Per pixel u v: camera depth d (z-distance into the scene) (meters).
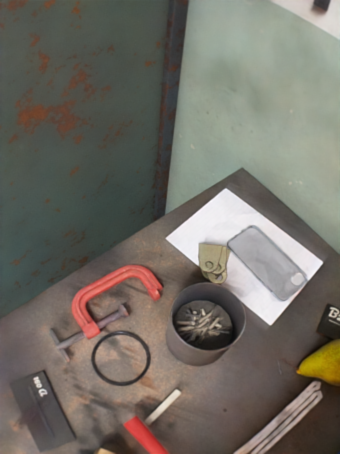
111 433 0.503
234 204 0.740
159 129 0.939
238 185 0.766
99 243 1.178
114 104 0.766
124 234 1.248
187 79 0.799
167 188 1.174
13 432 0.484
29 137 0.675
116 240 1.241
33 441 0.482
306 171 0.682
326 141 0.605
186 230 0.699
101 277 0.637
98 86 0.697
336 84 0.523
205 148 0.900
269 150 0.731
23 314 0.588
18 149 0.678
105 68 0.672
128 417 0.519
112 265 0.650
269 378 0.567
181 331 0.538
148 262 0.659
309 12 0.478
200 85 0.778
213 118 0.810
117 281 0.620
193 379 0.559
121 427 0.510
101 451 0.445
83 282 0.629
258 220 0.724
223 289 0.527
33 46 0.532
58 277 1.158
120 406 0.527
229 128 0.788
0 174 0.691
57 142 0.737
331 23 0.463
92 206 0.999
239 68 0.662
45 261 1.038
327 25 0.470
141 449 0.494
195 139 0.911
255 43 0.597
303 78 0.566
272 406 0.542
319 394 0.550
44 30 0.522
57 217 0.927
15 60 0.529
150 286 0.616
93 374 0.549
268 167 0.762
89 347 0.571
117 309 0.609
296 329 0.614
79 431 0.499
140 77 0.754
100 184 0.950
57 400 0.521
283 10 0.510
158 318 0.607
